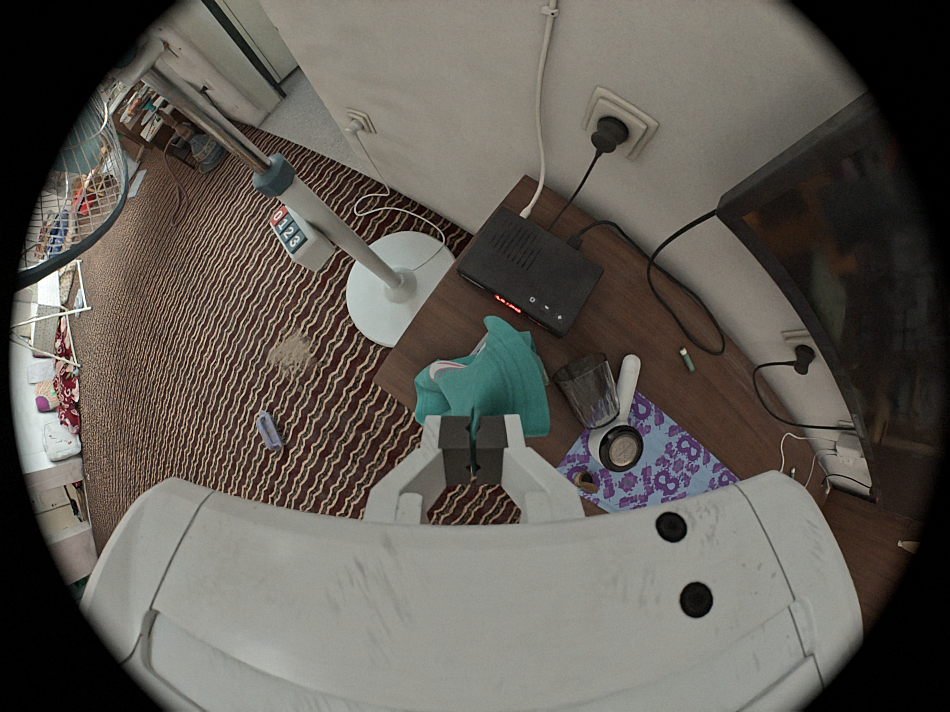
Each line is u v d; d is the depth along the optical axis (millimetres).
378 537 52
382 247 947
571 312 411
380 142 655
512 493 90
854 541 271
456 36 238
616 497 444
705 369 443
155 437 991
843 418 302
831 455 404
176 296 989
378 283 935
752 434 440
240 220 984
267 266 980
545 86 270
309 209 375
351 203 976
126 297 1000
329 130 980
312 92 984
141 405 993
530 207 425
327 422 974
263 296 980
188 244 990
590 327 446
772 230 150
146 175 1007
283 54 816
